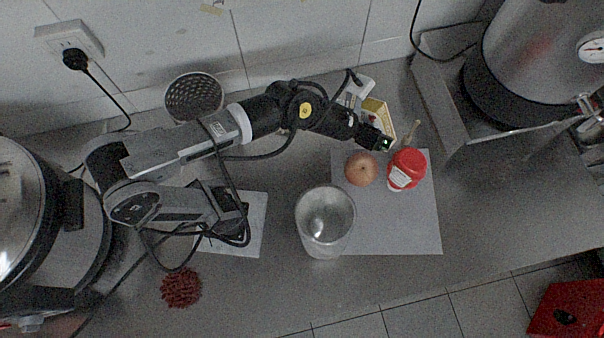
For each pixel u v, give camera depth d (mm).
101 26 689
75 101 868
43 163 660
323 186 577
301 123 527
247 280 802
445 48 867
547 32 569
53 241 629
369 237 830
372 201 861
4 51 689
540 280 1575
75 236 690
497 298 1551
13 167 606
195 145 452
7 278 568
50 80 786
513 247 821
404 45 970
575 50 560
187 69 856
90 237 737
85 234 720
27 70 745
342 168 891
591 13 506
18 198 586
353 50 939
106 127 941
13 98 810
